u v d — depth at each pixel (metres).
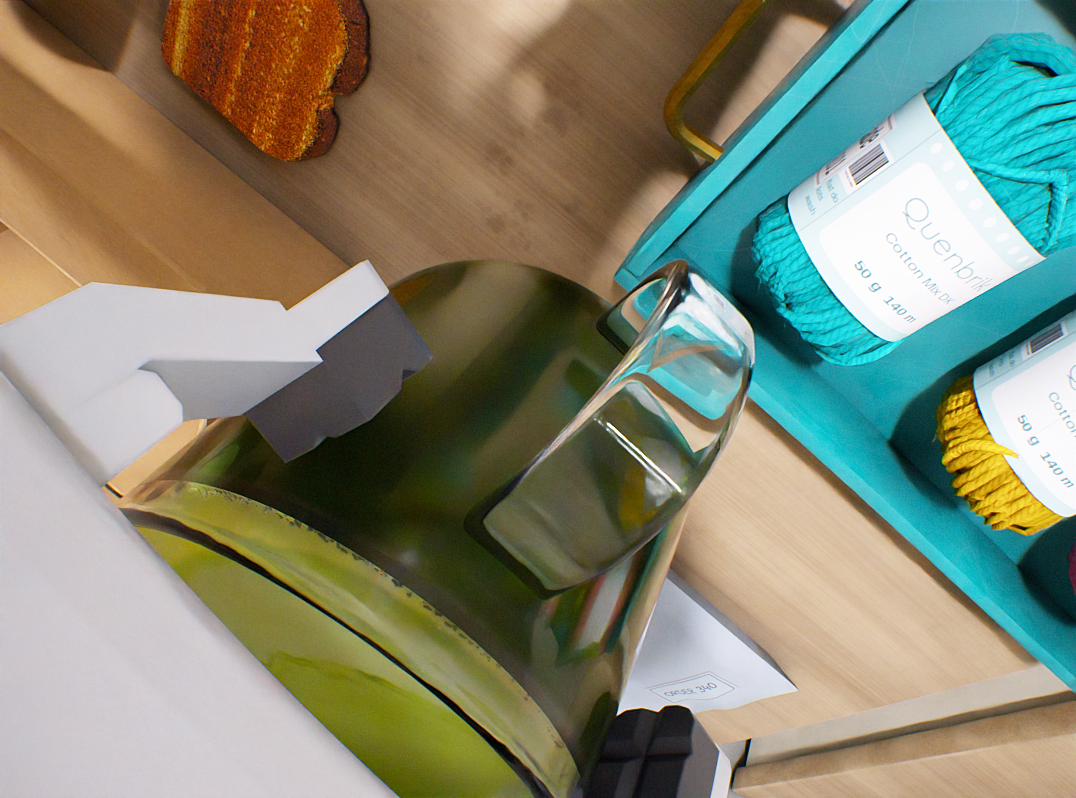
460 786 0.110
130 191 0.337
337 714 0.113
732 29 0.208
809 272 0.220
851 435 0.302
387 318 0.079
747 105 0.259
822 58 0.196
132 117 0.362
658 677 0.487
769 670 0.455
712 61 0.217
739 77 0.253
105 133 0.347
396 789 0.124
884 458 0.309
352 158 0.347
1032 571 0.333
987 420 0.238
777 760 0.705
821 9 0.227
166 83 0.362
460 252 0.359
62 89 0.346
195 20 0.313
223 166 0.381
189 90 0.359
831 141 0.249
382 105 0.321
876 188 0.200
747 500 0.390
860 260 0.207
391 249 0.376
